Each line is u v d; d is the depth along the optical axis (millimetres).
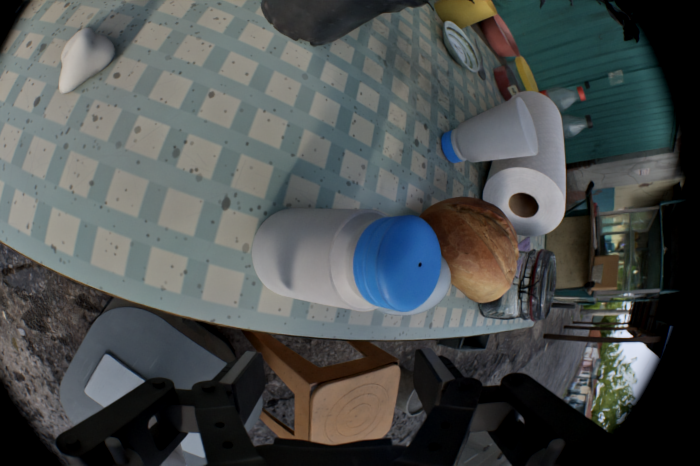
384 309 192
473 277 214
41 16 81
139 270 138
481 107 385
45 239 103
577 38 1052
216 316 161
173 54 155
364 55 250
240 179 178
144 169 145
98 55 112
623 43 748
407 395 995
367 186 234
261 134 188
